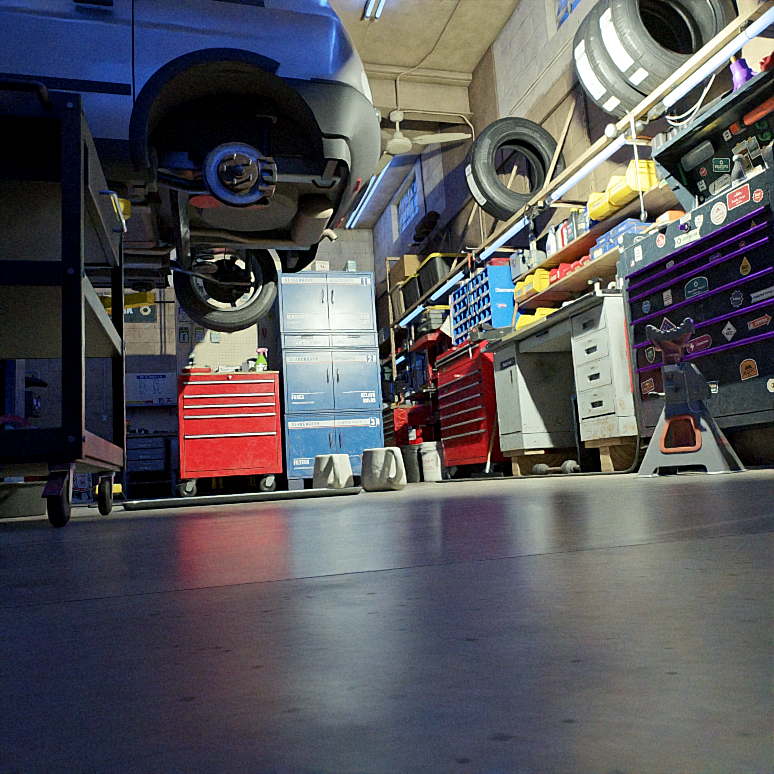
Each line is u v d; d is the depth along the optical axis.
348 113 2.987
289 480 5.323
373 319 5.682
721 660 0.185
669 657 0.191
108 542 0.815
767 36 3.026
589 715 0.150
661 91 3.496
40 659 0.236
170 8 2.845
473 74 6.944
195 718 0.165
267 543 0.656
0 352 1.984
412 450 6.746
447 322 6.344
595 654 0.198
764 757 0.124
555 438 4.562
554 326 4.170
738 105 2.933
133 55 2.750
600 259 4.358
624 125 3.811
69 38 2.687
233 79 3.059
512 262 5.526
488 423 5.300
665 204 4.064
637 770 0.122
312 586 0.364
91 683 0.202
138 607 0.332
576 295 5.118
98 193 1.691
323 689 0.182
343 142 2.977
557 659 0.196
